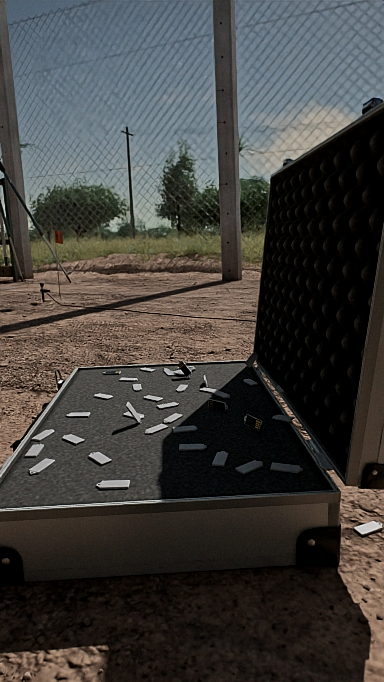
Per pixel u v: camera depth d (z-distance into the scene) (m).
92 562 0.396
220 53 2.920
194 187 45.833
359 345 0.415
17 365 1.119
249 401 0.628
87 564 0.397
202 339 1.346
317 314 0.523
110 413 0.600
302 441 0.494
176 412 0.596
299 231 0.597
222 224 3.158
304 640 0.332
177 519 0.392
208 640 0.334
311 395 0.525
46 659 0.323
